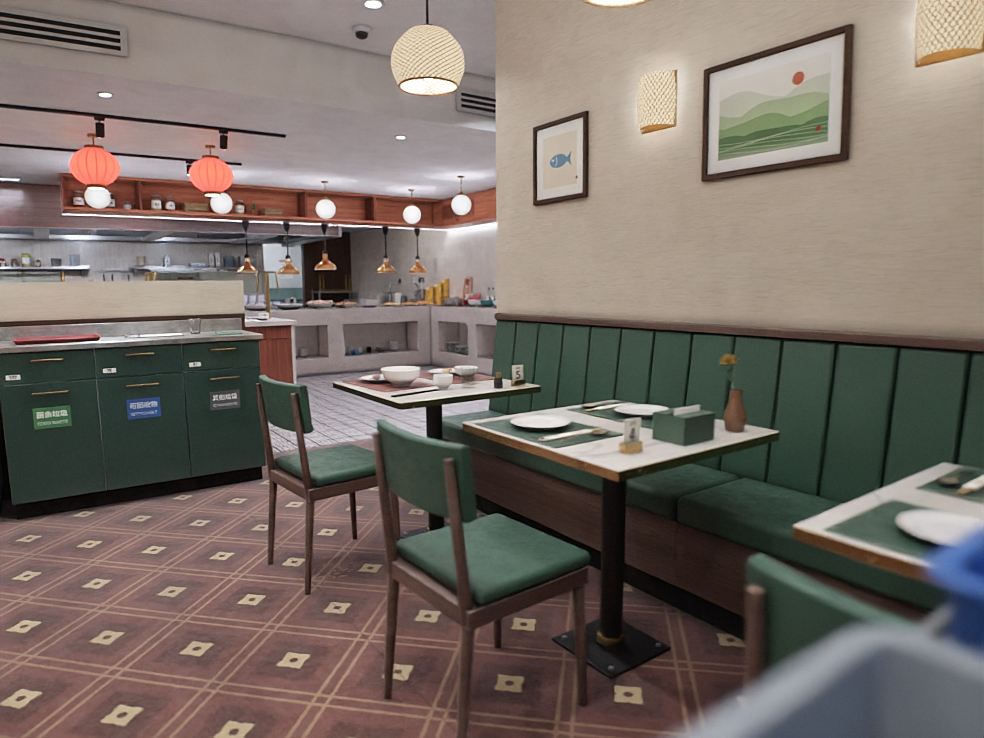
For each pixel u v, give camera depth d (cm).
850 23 213.8
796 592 78.1
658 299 293.1
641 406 227.6
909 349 200.0
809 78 226.3
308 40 451.3
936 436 192.5
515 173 371.4
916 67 198.2
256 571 271.8
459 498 149.9
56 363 329.5
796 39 229.8
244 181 787.0
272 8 397.6
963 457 186.4
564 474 272.6
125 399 349.9
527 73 355.2
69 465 337.4
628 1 199.1
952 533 109.9
